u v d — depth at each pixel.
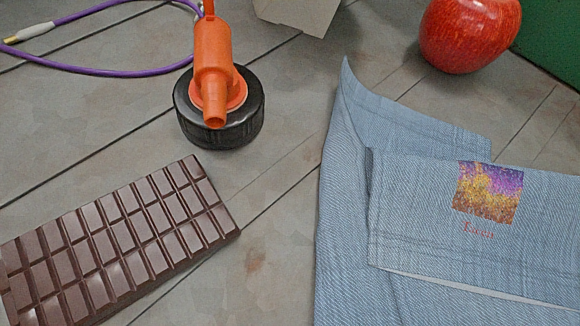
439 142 0.262
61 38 0.279
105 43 0.285
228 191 0.227
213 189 0.206
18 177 0.215
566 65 0.301
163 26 0.302
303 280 0.202
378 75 0.297
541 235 0.217
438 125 0.271
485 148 0.262
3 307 0.180
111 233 0.188
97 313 0.167
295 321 0.190
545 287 0.209
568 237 0.217
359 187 0.222
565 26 0.284
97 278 0.174
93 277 0.174
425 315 0.191
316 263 0.198
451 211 0.215
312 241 0.215
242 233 0.213
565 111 0.292
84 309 0.166
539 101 0.300
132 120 0.245
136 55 0.281
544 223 0.216
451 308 0.196
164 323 0.184
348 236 0.198
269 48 0.297
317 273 0.192
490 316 0.198
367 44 0.316
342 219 0.204
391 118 0.267
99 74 0.264
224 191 0.227
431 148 0.258
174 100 0.223
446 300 0.198
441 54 0.273
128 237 0.186
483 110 0.288
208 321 0.186
